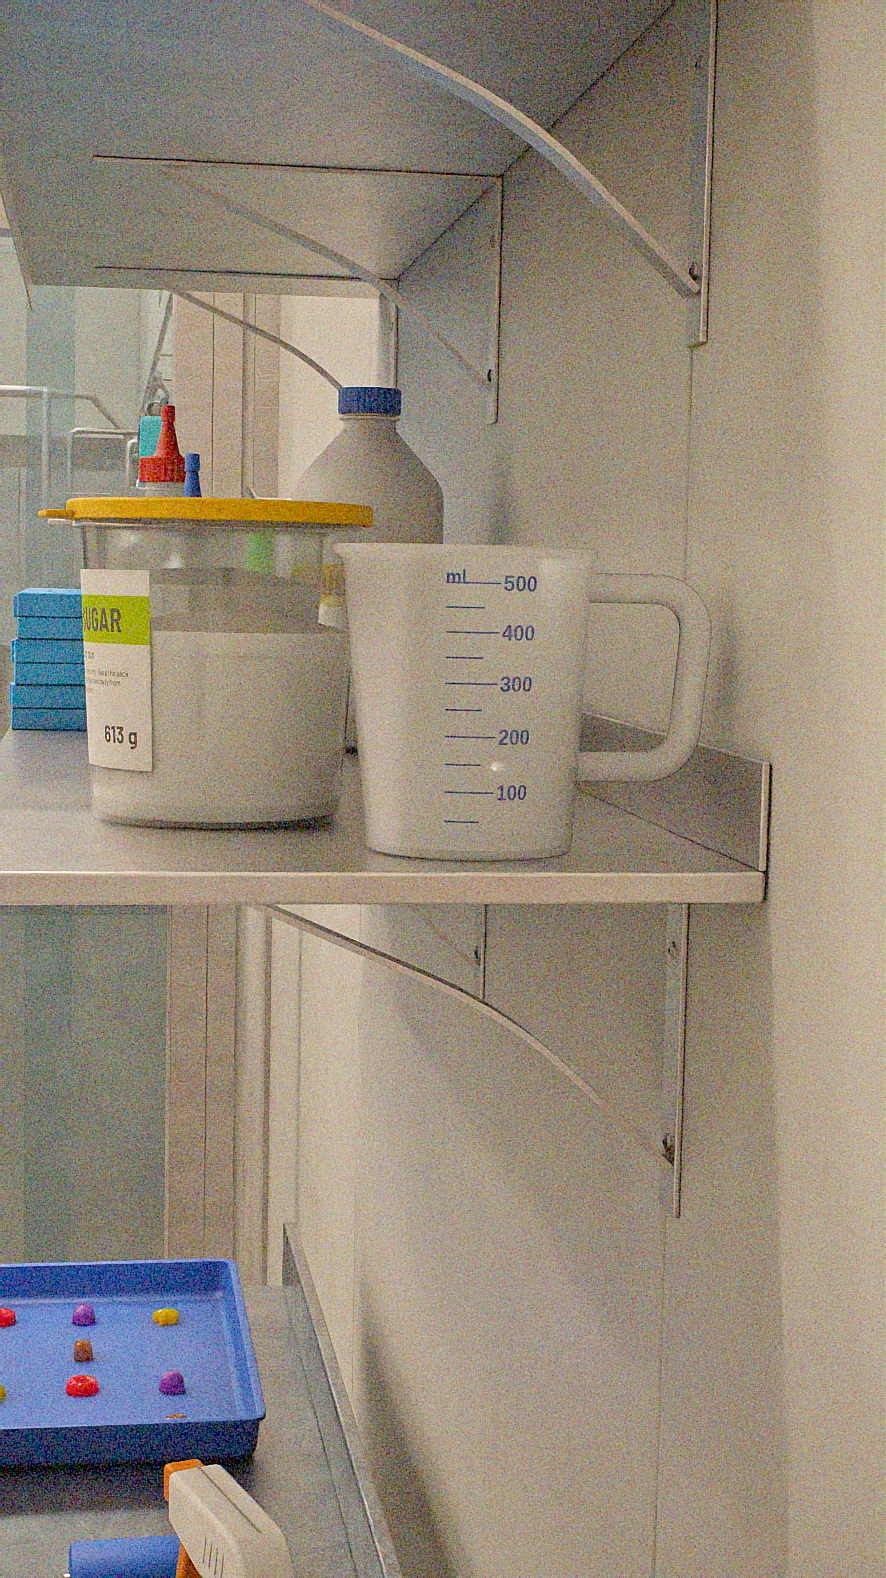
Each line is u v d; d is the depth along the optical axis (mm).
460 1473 1480
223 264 1758
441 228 1556
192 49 1044
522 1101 1273
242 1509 900
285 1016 2876
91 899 770
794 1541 774
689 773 903
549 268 1211
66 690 1462
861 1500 707
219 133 1240
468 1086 1458
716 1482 872
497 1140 1352
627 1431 1018
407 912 1750
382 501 1307
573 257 1150
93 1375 1787
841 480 732
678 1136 925
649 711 985
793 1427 776
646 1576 981
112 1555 1376
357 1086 2083
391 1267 1832
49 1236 4589
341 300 2258
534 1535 1231
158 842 857
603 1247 1068
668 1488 944
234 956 3098
